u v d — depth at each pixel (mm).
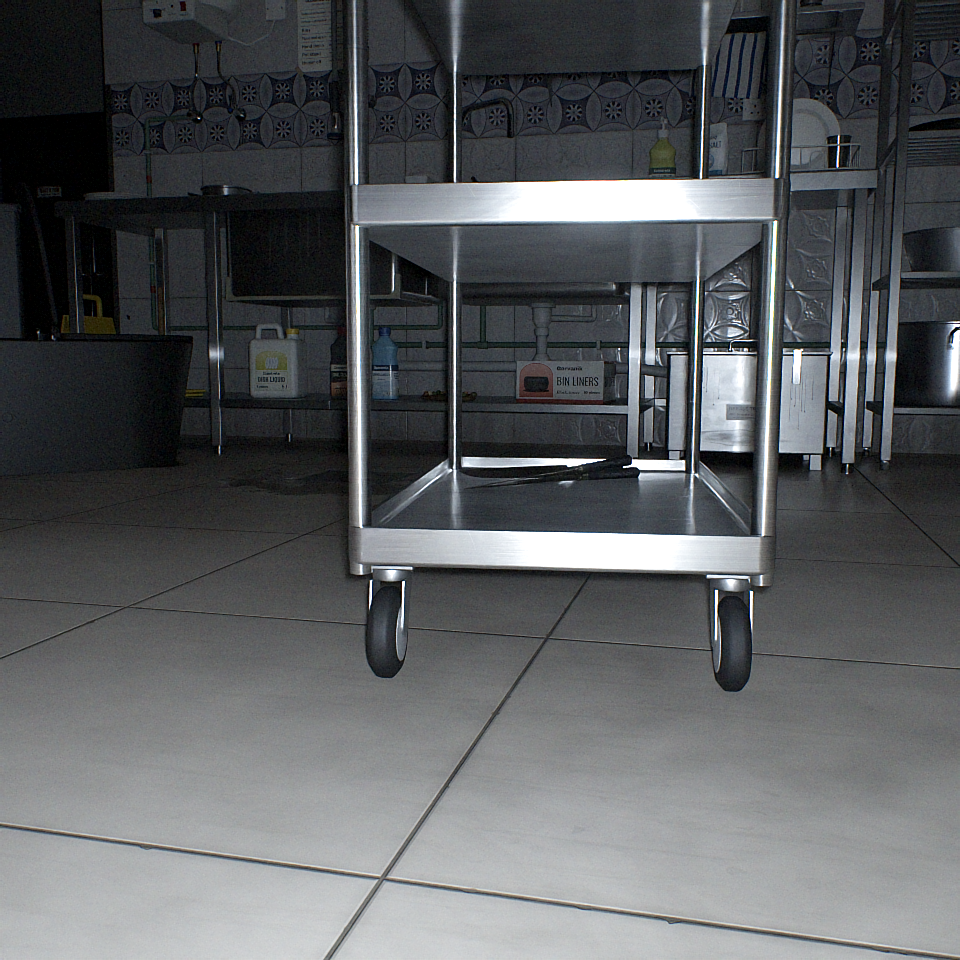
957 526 2094
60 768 848
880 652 1192
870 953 588
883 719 971
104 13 4201
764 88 3596
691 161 3687
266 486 2697
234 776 833
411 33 3889
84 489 2622
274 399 3511
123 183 4272
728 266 3699
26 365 2902
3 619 1326
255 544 1863
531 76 3795
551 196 978
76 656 1164
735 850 711
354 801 787
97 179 6902
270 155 4092
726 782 825
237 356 4236
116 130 4251
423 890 656
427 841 722
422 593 1481
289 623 1312
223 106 4118
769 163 959
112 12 4191
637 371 3177
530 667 1129
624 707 1001
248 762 862
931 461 3426
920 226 3522
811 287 3636
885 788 815
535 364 3298
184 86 4150
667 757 876
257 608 1389
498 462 1777
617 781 826
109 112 4247
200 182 4183
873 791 809
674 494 1460
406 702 1013
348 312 1021
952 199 3487
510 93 3822
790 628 1297
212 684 1067
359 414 1030
